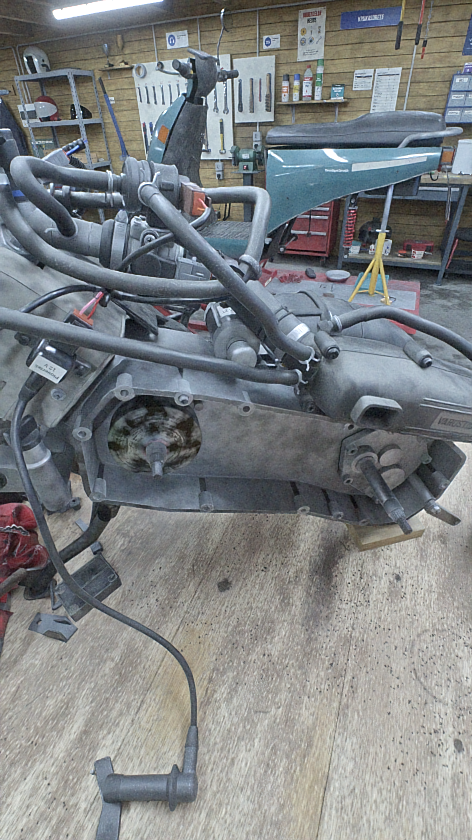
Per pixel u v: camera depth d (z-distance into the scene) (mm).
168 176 286
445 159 1590
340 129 1617
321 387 320
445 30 2942
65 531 579
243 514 592
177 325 466
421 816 328
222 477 477
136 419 360
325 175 1692
